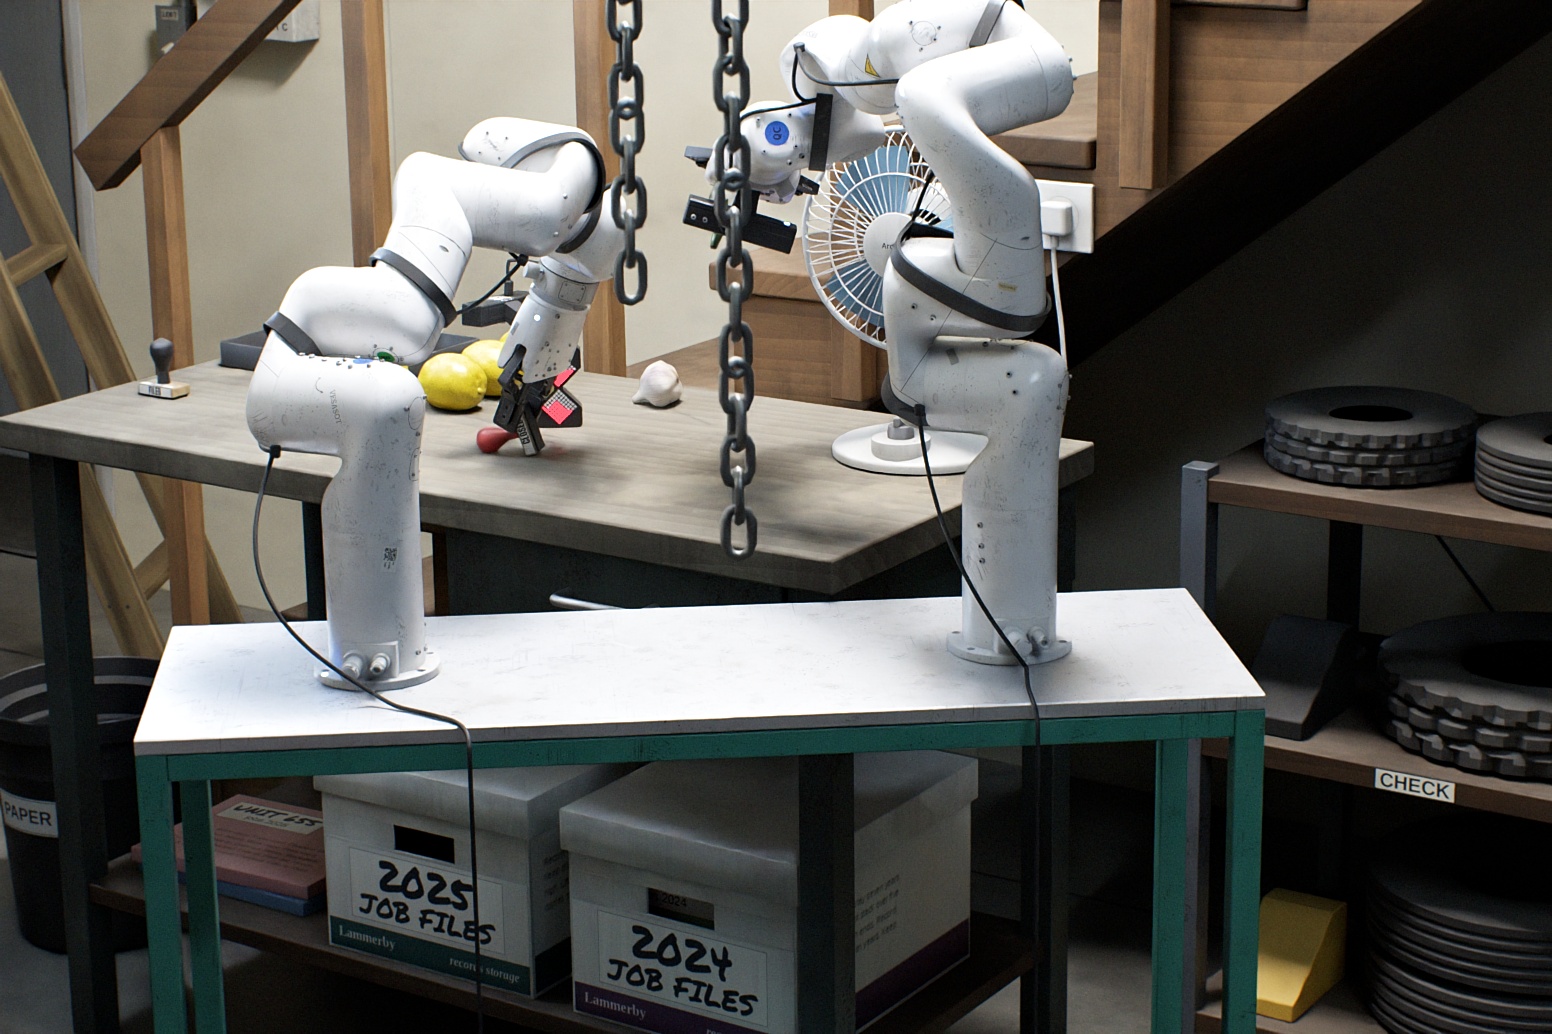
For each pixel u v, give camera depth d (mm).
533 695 2946
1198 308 4707
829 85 3017
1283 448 3748
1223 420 4726
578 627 3155
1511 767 3642
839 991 3384
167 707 2926
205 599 4667
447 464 3625
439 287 2985
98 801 4040
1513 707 3629
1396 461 3672
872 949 3567
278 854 4028
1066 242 3713
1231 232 4415
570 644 3100
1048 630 3023
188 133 5815
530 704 2920
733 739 2888
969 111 2855
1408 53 3752
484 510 3464
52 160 6059
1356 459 3682
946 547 3548
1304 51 3497
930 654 3052
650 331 5307
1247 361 4681
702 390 3982
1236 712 2924
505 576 3506
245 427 3819
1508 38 4150
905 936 3629
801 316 3966
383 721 2878
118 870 4088
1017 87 2871
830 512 3395
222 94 5744
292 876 3953
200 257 5870
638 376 4282
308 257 5714
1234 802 2947
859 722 2893
